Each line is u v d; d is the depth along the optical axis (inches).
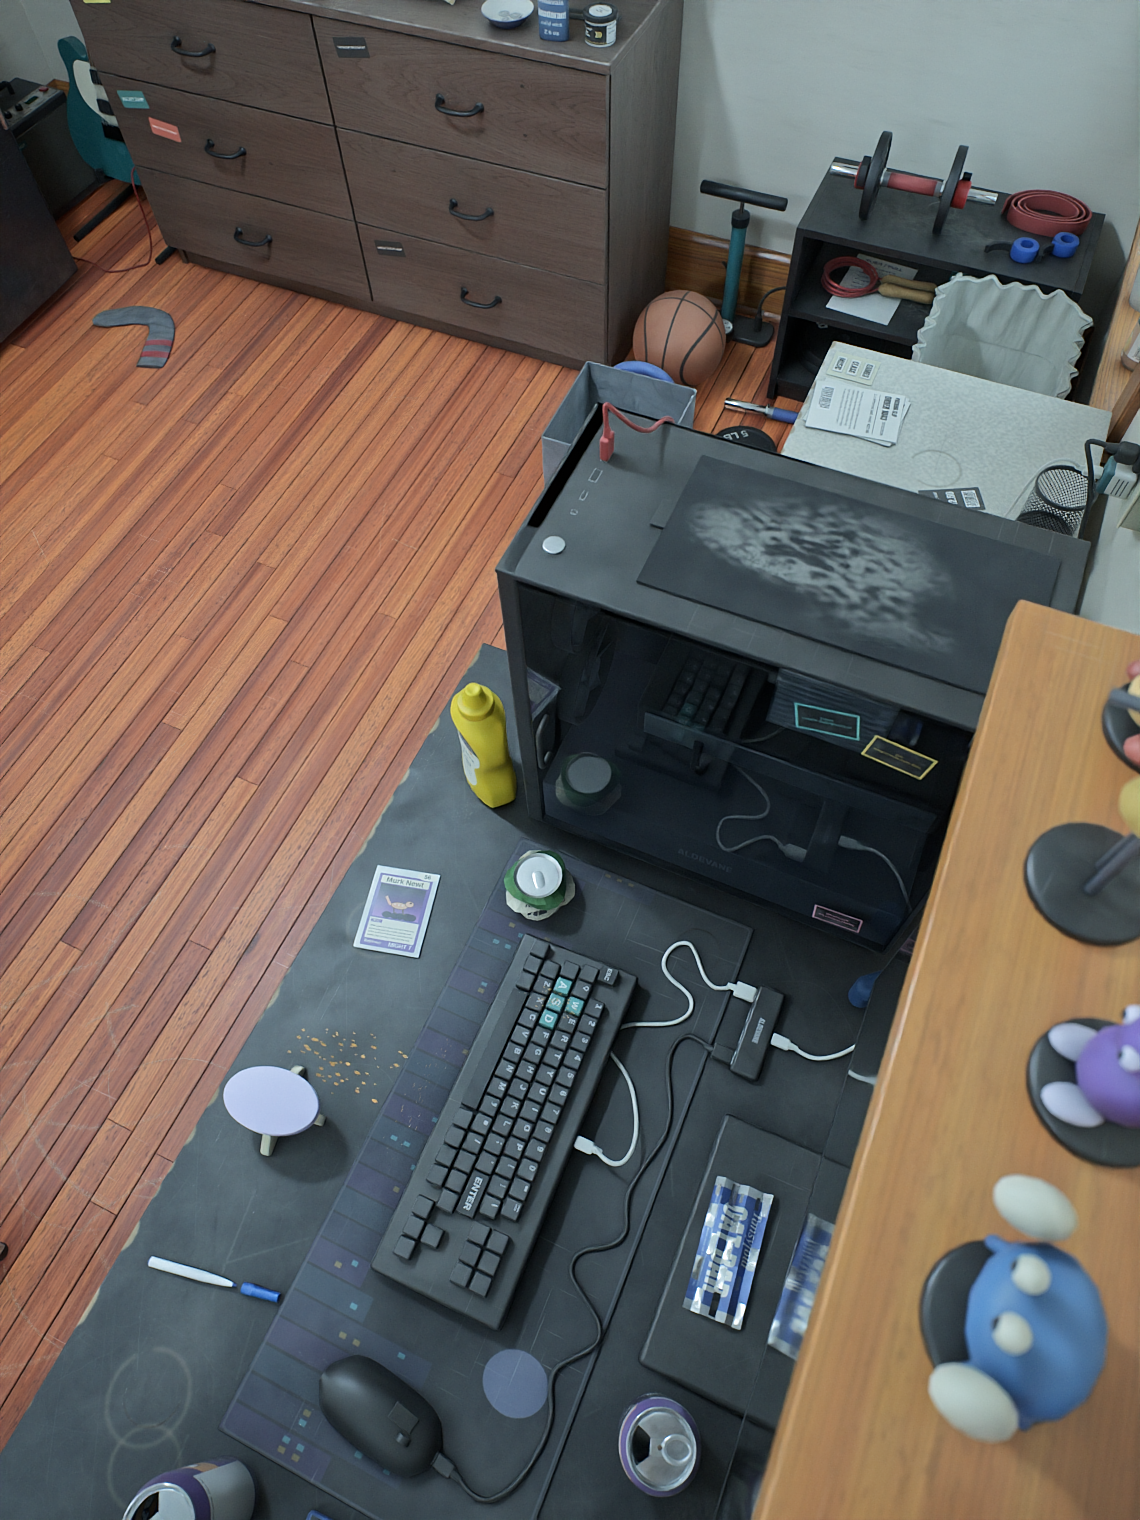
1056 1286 13.73
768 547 31.58
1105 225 89.74
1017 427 61.23
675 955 43.75
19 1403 61.24
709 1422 35.35
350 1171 39.65
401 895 45.45
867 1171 16.34
